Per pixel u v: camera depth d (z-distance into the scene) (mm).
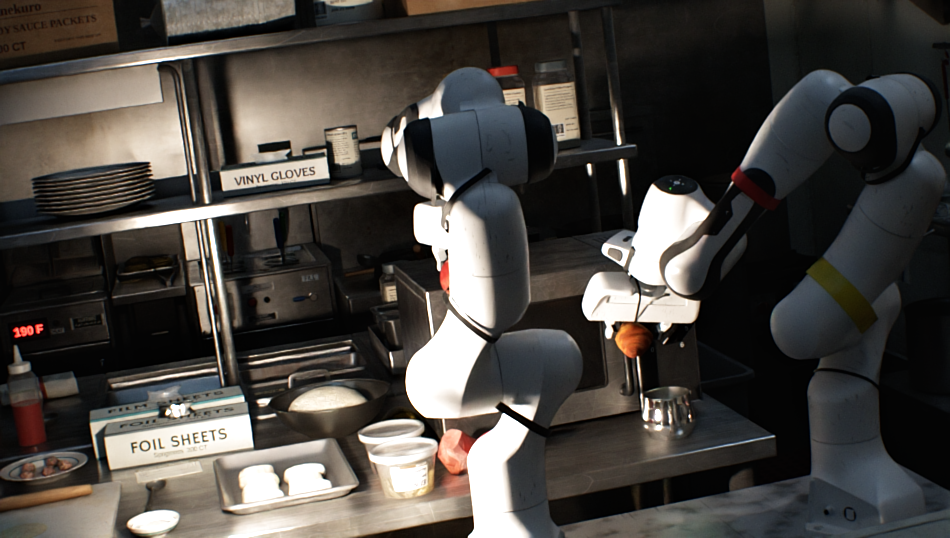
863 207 2061
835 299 2096
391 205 5966
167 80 5769
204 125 5828
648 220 2326
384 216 5967
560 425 2783
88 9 2972
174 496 2614
